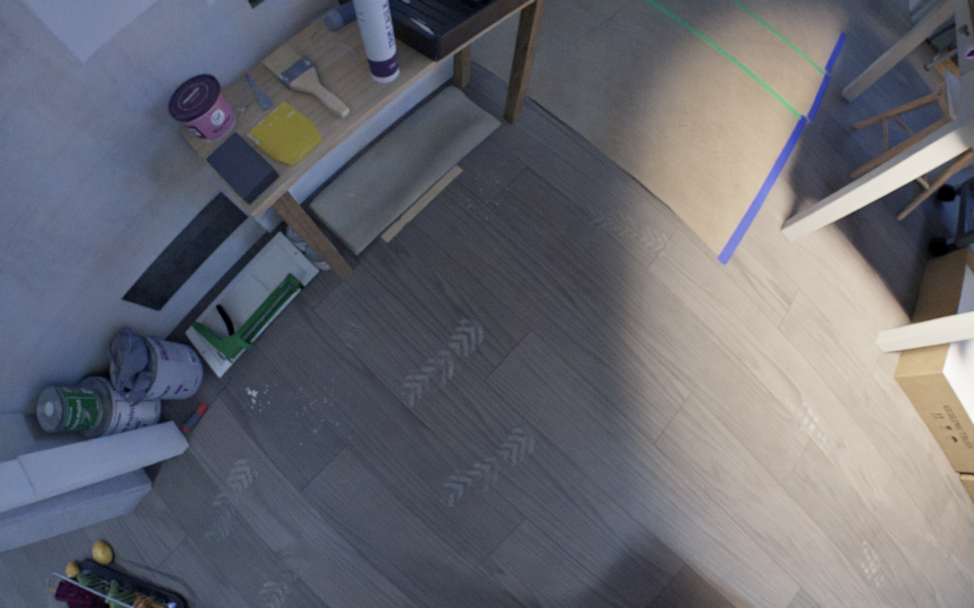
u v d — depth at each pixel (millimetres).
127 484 822
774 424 923
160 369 808
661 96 1170
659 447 923
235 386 975
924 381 819
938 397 790
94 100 452
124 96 491
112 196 596
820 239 1049
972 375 768
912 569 764
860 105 1198
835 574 798
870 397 923
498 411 955
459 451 935
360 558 874
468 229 1063
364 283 1034
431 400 964
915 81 1269
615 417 945
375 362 987
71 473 587
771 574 820
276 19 610
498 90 1172
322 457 934
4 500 436
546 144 1123
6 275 485
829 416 918
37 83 361
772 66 1225
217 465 927
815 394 936
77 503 643
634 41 1231
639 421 941
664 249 1044
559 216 1069
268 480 920
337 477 922
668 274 1028
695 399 948
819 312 993
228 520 893
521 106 1084
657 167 1104
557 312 1009
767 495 877
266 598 844
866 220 1067
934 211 1080
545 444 934
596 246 1048
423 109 1138
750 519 864
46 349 652
